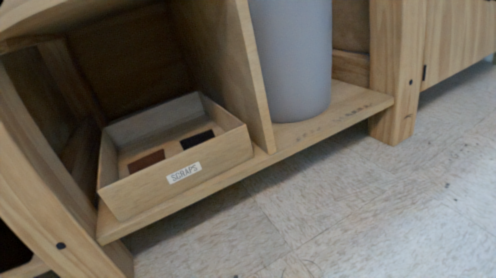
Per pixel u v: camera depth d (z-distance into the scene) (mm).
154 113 645
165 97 924
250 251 474
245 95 454
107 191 372
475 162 519
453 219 421
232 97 534
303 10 426
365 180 561
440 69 593
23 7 225
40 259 365
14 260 368
